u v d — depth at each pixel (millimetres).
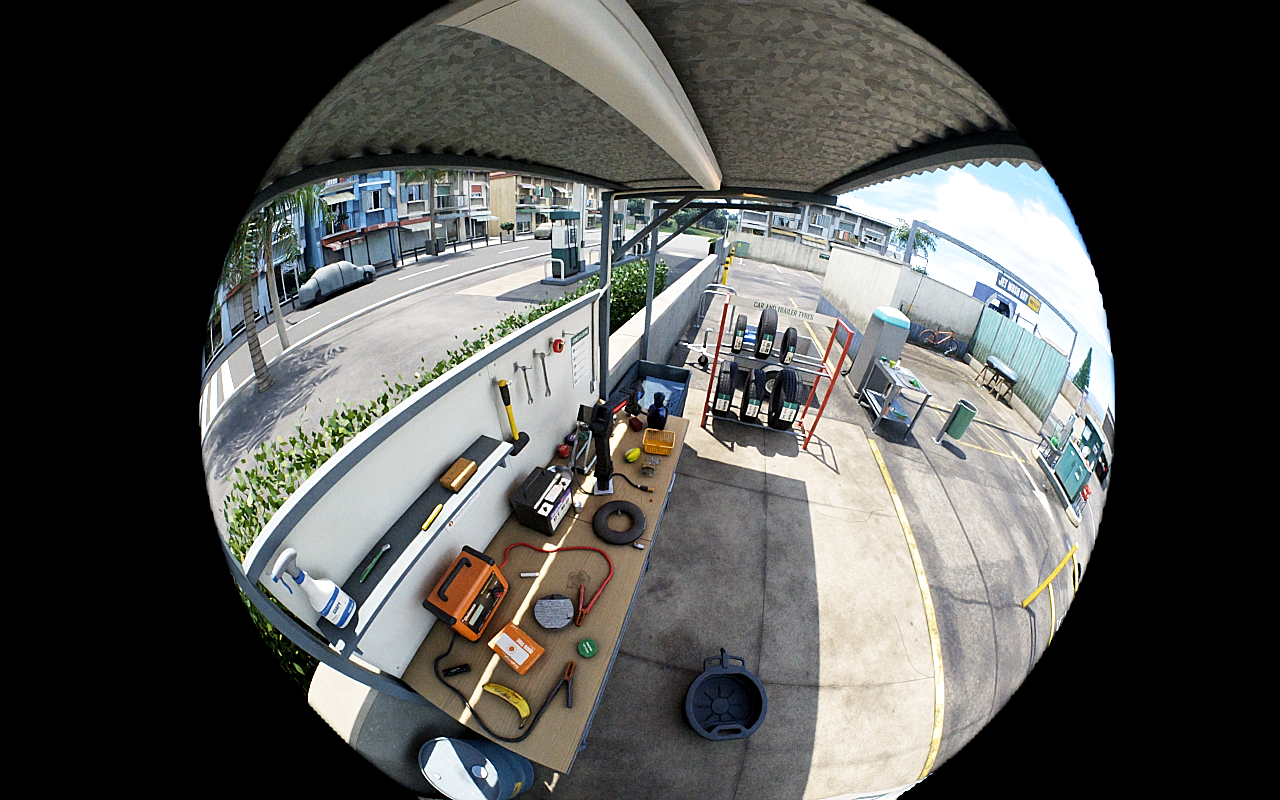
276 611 206
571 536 1236
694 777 900
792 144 617
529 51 122
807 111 382
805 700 1256
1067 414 6425
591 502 1401
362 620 418
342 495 493
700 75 301
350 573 496
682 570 2035
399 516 678
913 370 6018
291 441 878
